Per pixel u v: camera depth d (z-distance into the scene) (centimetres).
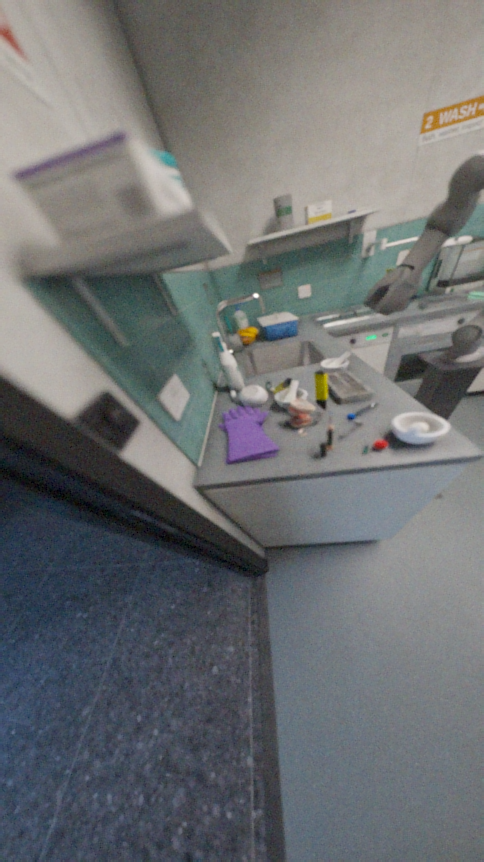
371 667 77.3
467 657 75.0
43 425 22.0
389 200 124.5
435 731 65.2
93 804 66.5
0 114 26.6
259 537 93.4
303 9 83.9
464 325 59.4
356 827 56.7
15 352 22.1
